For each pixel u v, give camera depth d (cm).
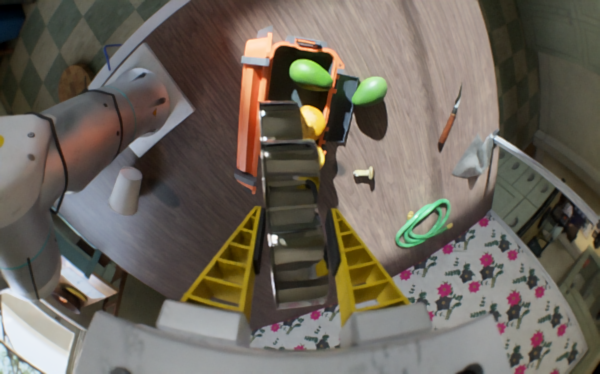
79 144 17.6
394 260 83.8
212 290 7.4
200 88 42.3
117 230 58.9
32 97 82.4
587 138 72.1
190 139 47.7
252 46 25.4
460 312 59.9
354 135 52.1
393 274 90.6
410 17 37.8
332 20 38.0
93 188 50.0
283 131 13.0
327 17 37.6
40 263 11.4
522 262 53.6
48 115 13.9
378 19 38.2
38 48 66.5
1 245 6.1
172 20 33.8
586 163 79.6
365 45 41.2
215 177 53.5
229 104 45.0
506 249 63.4
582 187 92.3
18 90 73.6
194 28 35.6
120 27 82.3
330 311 94.8
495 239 70.5
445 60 43.5
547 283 37.6
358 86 46.0
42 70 76.4
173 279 74.2
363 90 42.6
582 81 55.9
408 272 88.7
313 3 35.9
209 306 6.2
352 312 6.0
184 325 5.1
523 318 37.5
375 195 62.8
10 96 71.7
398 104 49.0
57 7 57.6
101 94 23.7
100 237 59.9
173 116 42.9
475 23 37.5
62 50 76.1
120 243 62.0
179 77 40.3
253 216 10.1
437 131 54.1
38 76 77.1
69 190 17.6
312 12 36.9
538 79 120.4
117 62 35.7
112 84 28.3
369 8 36.8
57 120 14.9
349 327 5.7
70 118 16.8
